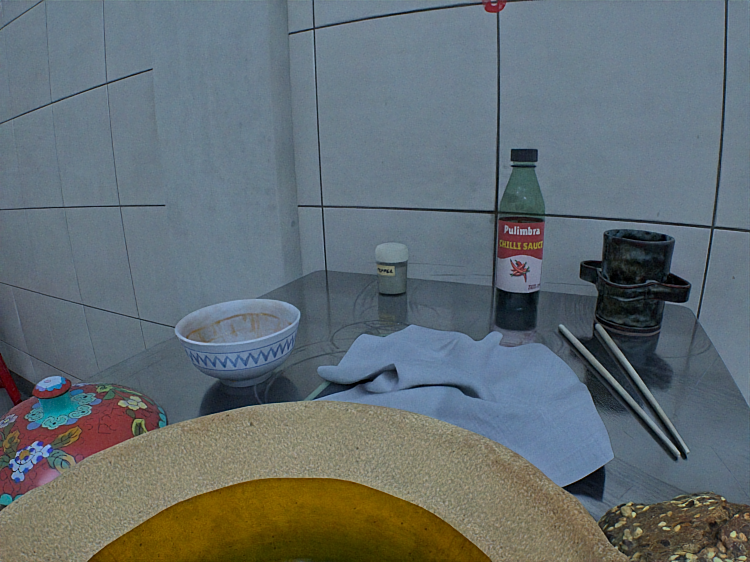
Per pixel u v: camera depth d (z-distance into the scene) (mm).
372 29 646
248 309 451
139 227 1014
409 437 193
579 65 542
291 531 191
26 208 1276
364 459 195
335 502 191
